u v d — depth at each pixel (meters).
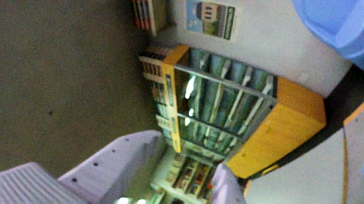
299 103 1.262
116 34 1.416
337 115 1.011
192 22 1.505
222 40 1.523
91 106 1.466
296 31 1.038
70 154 1.325
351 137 0.156
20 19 0.485
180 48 1.743
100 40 1.260
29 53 0.662
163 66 1.621
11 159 0.642
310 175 0.245
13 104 0.636
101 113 1.653
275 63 1.407
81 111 1.349
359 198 0.084
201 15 1.396
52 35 0.784
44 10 0.625
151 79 2.024
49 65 0.863
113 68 1.589
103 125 1.751
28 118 0.789
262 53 1.406
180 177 4.141
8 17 0.391
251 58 1.519
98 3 1.030
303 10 0.371
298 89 1.370
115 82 1.708
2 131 0.560
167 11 1.488
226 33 1.436
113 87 1.706
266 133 1.673
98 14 1.094
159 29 1.529
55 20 0.750
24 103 0.731
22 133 0.747
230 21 1.312
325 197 0.163
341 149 0.175
